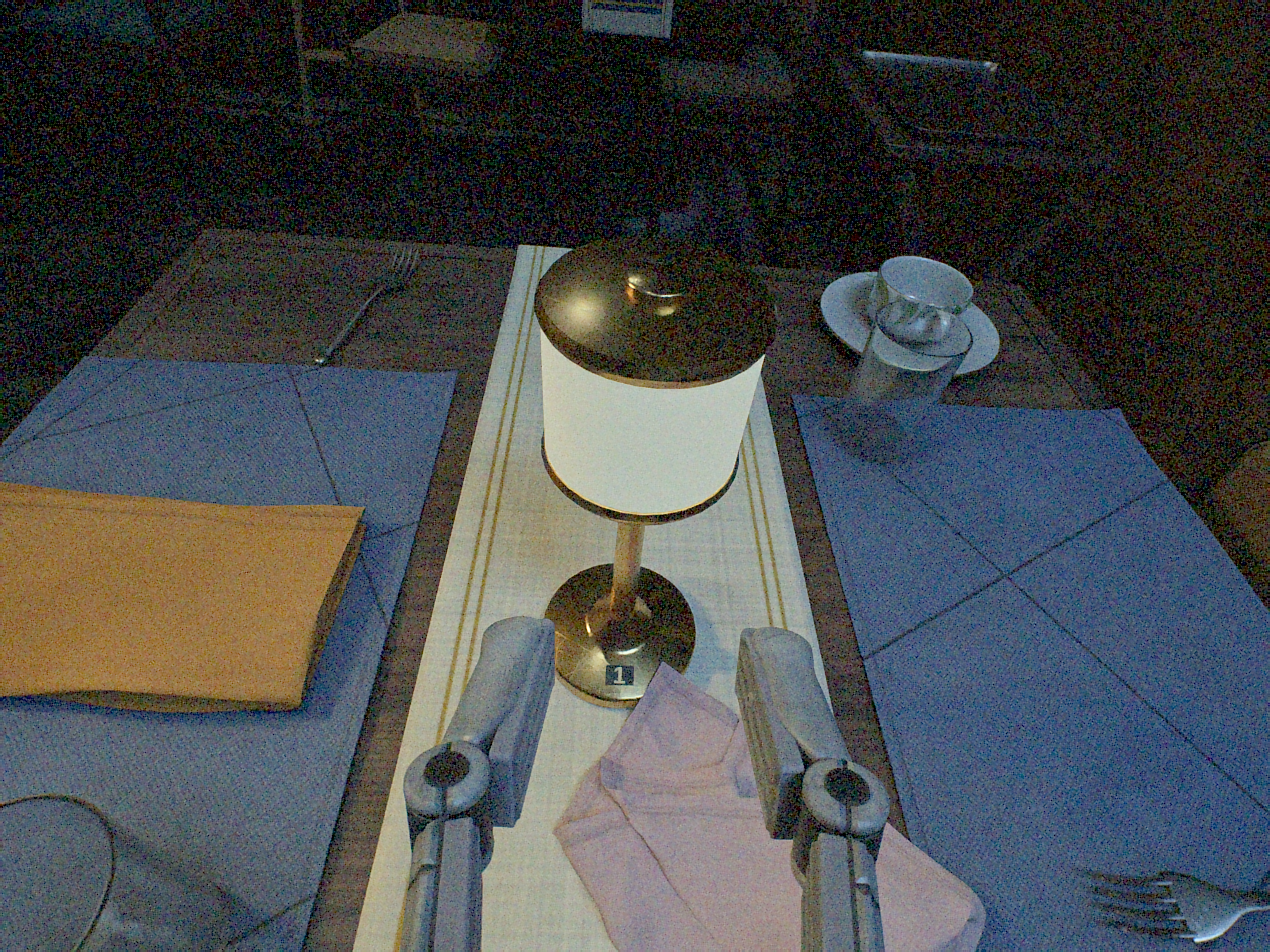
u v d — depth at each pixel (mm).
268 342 558
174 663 342
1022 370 619
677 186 2575
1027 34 1533
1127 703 390
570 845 305
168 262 1935
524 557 428
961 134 1074
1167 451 1101
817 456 511
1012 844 331
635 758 345
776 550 448
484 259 678
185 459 460
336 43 2937
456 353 569
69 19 1925
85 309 1753
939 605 427
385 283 622
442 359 561
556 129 2874
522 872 307
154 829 306
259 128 2632
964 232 1764
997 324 671
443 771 90
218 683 338
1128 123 1218
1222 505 569
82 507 400
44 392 1531
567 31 2909
